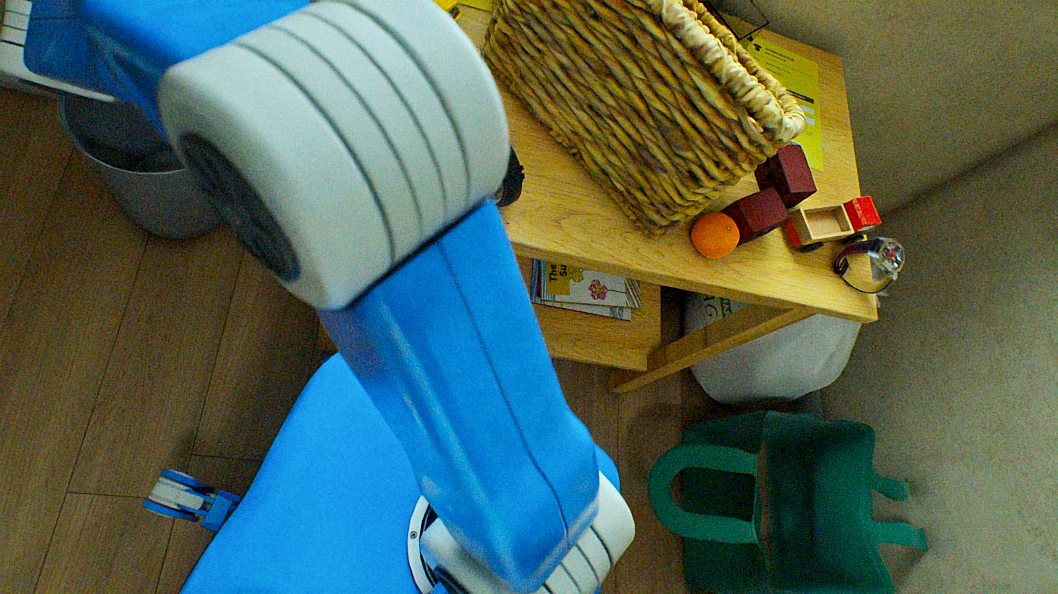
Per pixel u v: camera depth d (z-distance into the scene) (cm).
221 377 126.4
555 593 38.9
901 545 138.0
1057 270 118.0
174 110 20.3
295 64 19.5
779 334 136.4
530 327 29.6
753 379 142.7
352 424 53.0
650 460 153.6
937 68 111.5
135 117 124.0
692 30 58.1
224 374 126.8
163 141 133.9
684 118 65.0
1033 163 125.9
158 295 127.3
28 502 109.4
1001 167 132.1
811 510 145.5
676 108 65.0
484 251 26.0
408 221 21.9
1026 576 113.6
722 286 82.9
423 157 21.3
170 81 19.4
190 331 127.2
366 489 51.8
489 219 25.7
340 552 49.7
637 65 65.2
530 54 74.1
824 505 140.3
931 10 100.0
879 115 124.1
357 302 23.8
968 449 127.8
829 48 108.6
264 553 47.9
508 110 79.9
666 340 166.6
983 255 132.3
